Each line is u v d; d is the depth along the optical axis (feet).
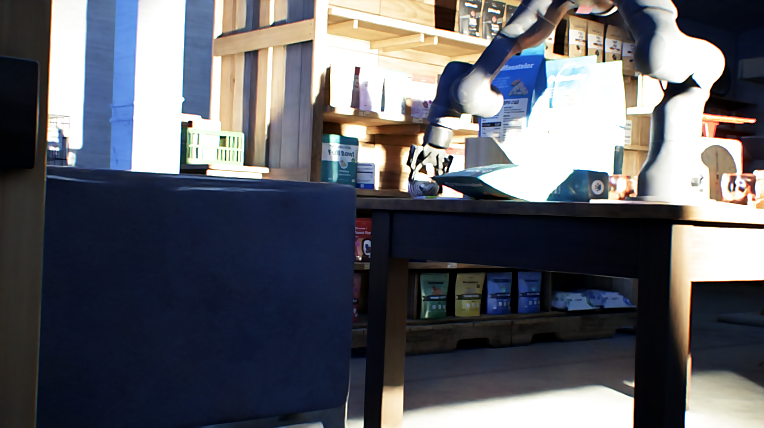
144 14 9.884
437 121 8.470
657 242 6.394
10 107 1.585
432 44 15.552
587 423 10.569
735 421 11.036
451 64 8.448
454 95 8.112
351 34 15.646
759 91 39.129
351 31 15.387
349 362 6.130
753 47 39.371
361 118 14.854
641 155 19.324
